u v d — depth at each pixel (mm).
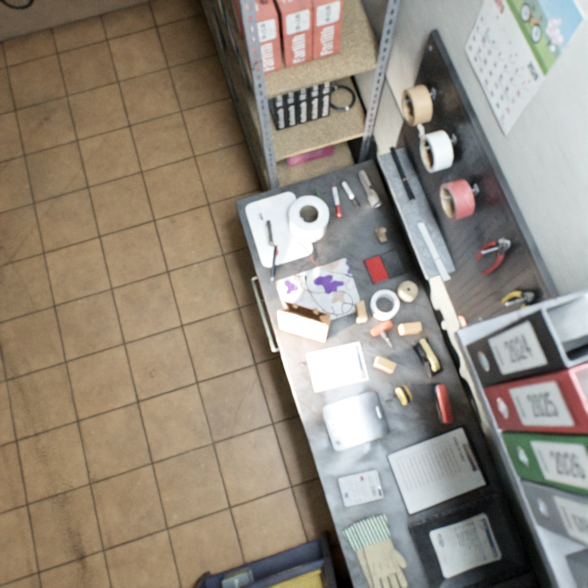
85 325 2870
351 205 2083
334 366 1920
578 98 861
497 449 1772
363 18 1688
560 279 1077
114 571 2555
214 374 2794
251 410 2744
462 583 1730
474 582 1729
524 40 949
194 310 2885
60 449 2705
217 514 2616
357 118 2047
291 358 1930
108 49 3327
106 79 3270
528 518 876
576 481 671
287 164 2453
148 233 3004
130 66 3293
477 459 1818
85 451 2701
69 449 2704
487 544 1757
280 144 2022
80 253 2978
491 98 1120
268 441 2703
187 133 3169
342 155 2473
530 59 949
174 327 2863
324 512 2612
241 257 2960
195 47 3323
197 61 3296
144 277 2937
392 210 2076
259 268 2021
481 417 1834
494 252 1298
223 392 2769
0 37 3321
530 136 1027
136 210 3041
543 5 871
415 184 1667
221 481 2656
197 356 2820
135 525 2607
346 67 1641
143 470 2673
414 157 1647
